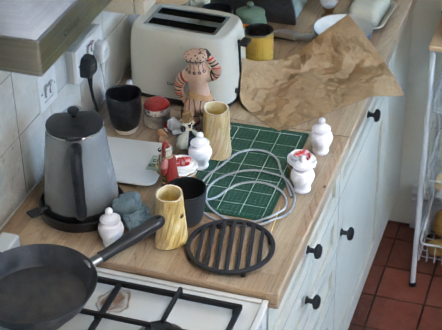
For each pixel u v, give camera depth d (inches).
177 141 106.99
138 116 110.14
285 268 94.26
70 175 96.43
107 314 89.12
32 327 86.62
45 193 99.23
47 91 103.06
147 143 108.53
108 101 109.15
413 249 145.11
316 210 100.73
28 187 103.22
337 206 114.10
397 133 144.89
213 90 113.19
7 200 99.75
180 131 111.10
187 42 111.40
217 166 106.24
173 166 99.84
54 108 105.72
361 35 120.44
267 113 113.80
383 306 145.07
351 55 120.85
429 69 131.37
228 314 91.11
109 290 93.75
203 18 115.21
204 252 96.15
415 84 147.45
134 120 109.97
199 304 92.15
